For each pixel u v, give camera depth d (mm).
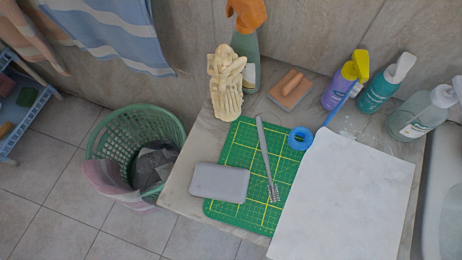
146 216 1332
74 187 1374
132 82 1105
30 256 1257
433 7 429
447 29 452
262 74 649
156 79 1003
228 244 1295
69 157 1430
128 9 537
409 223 533
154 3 648
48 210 1332
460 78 442
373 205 541
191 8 619
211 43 704
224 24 627
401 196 550
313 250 508
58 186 1374
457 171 595
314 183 553
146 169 1325
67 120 1505
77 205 1343
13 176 1387
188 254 1275
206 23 645
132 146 1460
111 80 1166
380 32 502
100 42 725
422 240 544
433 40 478
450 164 600
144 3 525
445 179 588
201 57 776
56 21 697
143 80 1051
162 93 1095
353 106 624
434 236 545
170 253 1275
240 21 470
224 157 569
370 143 592
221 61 463
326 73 650
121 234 1300
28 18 752
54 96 1557
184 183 552
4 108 1402
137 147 1402
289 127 601
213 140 586
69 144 1455
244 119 602
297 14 532
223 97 526
